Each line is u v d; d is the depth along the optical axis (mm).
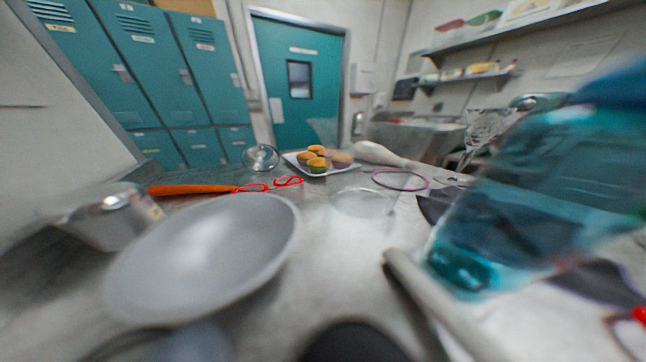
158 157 1209
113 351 108
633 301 132
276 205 220
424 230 213
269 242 192
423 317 124
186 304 116
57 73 250
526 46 1234
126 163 329
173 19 900
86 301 137
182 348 77
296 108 1901
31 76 214
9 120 178
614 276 149
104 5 785
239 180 372
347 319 75
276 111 1817
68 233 179
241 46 1371
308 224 226
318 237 203
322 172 384
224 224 213
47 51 245
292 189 327
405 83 2018
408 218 237
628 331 115
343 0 1517
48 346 111
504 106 1424
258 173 412
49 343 112
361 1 1586
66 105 247
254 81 1545
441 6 1591
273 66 1578
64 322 123
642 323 108
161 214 216
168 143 1191
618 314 125
